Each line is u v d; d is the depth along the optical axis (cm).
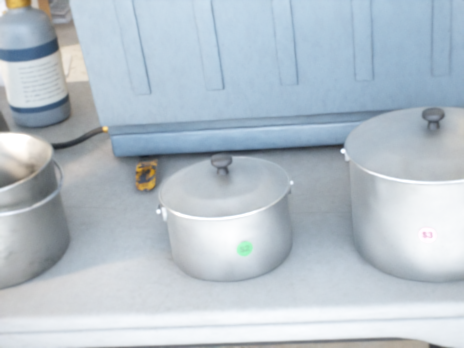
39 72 144.1
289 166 127.5
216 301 99.2
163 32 117.2
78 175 131.1
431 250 96.5
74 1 115.2
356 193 100.9
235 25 116.2
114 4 115.0
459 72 118.7
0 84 202.3
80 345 100.1
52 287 104.7
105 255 110.1
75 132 145.6
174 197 102.2
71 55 217.3
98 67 120.8
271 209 100.6
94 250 111.4
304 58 118.6
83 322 99.0
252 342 100.5
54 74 146.0
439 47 116.5
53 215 107.7
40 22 142.6
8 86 146.0
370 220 99.5
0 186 118.2
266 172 104.5
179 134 129.9
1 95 164.2
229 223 98.7
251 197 100.0
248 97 122.6
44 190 105.6
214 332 98.1
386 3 113.4
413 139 98.5
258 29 116.4
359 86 120.7
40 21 142.7
